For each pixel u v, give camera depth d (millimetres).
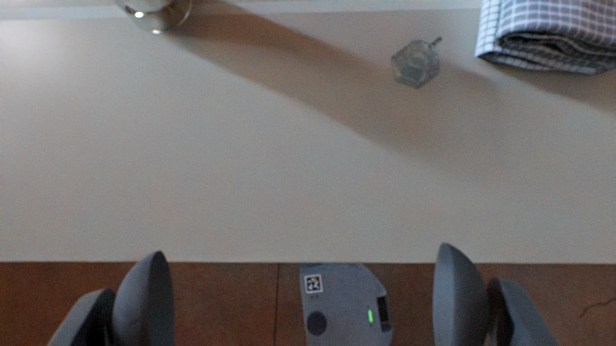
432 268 927
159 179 291
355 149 291
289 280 932
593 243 268
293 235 277
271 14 323
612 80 298
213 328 910
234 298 926
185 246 277
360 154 290
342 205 281
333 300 767
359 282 774
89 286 944
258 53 314
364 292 769
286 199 284
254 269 941
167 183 290
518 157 285
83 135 302
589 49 255
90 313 66
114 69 315
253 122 300
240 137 297
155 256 87
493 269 922
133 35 323
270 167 290
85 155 297
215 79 310
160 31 320
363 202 281
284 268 939
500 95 298
